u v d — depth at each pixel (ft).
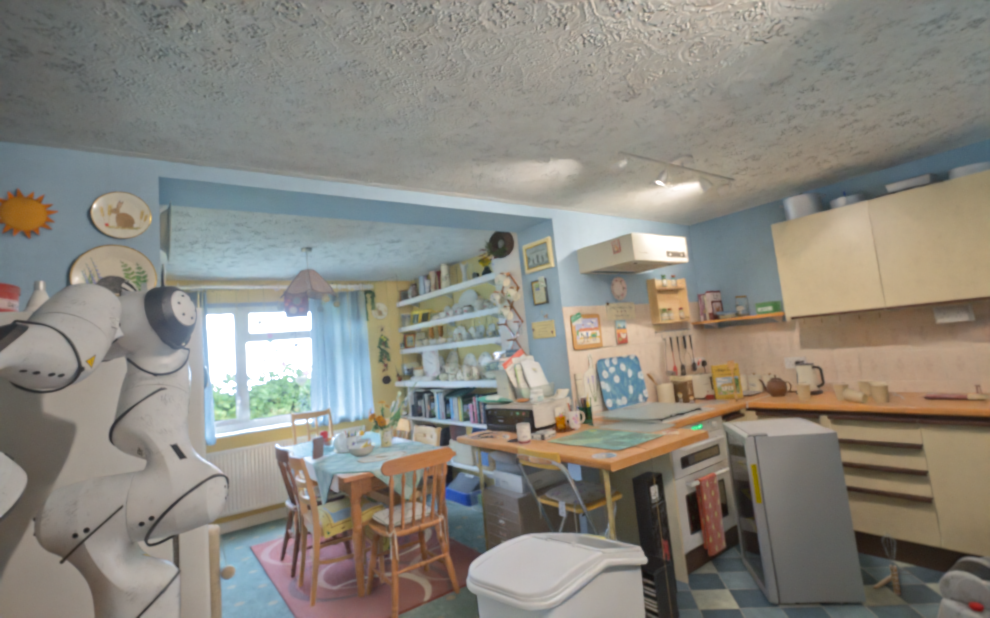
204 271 14.544
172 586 2.592
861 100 7.295
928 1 5.083
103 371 3.498
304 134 6.630
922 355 10.418
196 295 15.320
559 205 11.284
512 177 9.114
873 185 11.094
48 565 3.191
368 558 11.994
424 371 17.869
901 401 9.619
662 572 8.211
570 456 7.815
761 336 13.097
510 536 9.500
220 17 4.314
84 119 5.727
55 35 4.334
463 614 9.046
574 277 11.565
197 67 4.976
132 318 2.846
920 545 9.102
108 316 2.620
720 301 13.893
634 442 8.216
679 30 5.156
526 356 11.624
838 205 10.972
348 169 7.974
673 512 9.568
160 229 7.292
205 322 15.220
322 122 6.352
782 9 4.977
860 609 7.997
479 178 8.993
